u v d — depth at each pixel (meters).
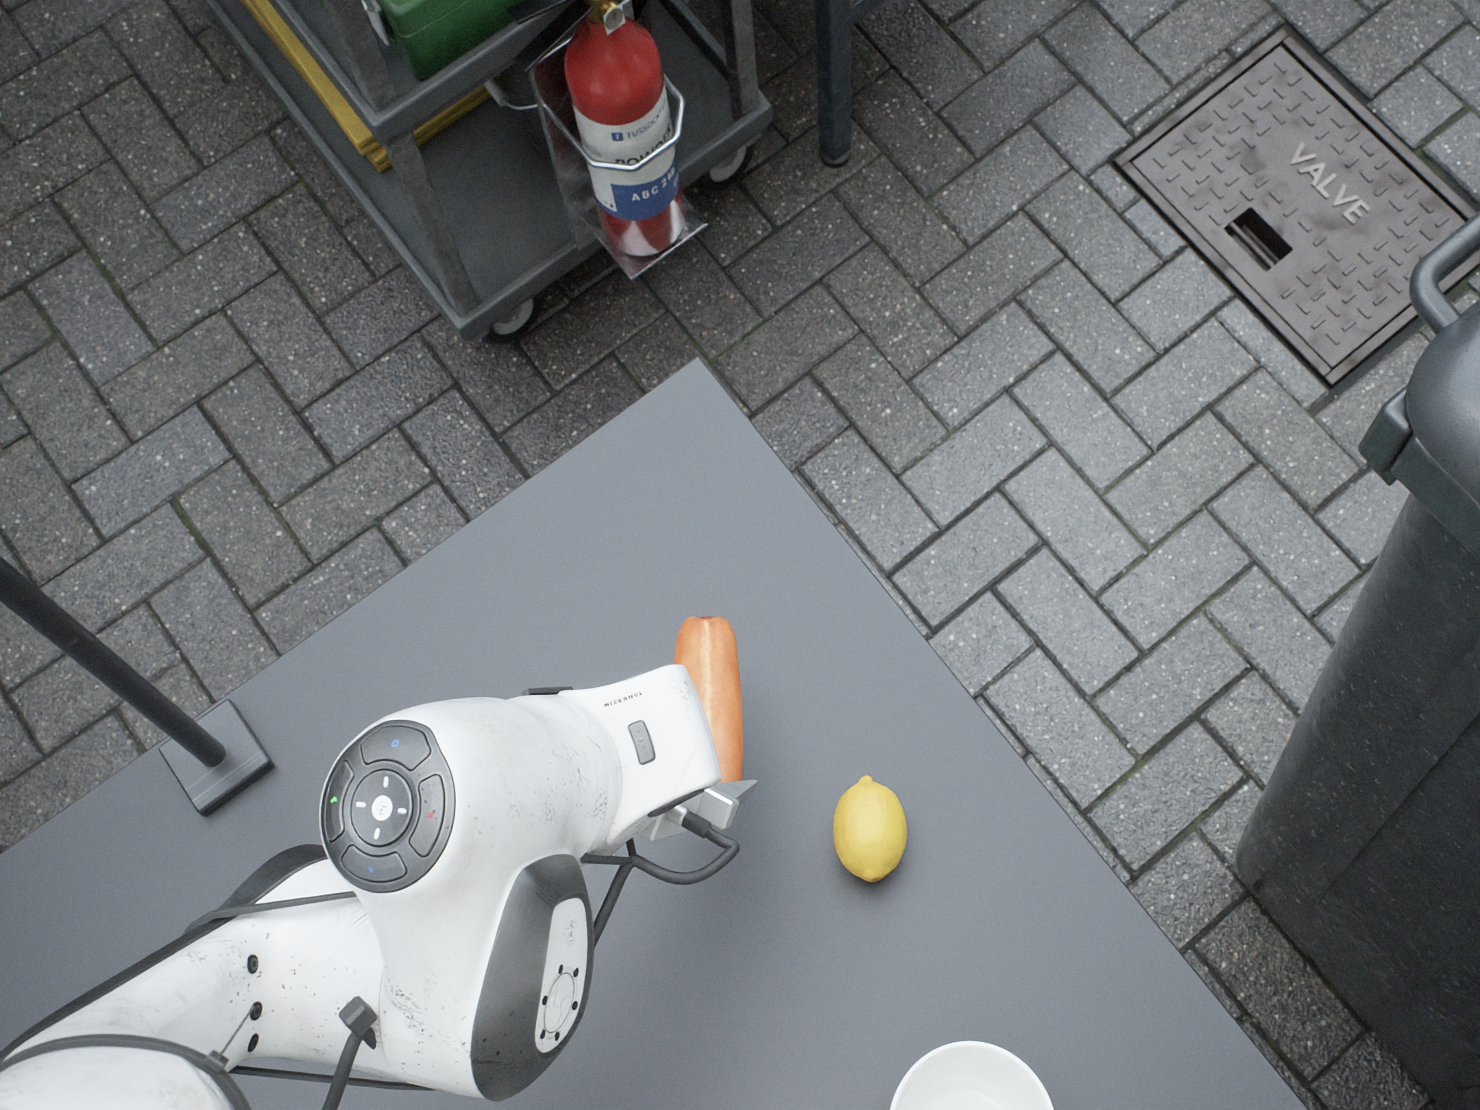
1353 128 2.221
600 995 1.058
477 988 0.682
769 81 2.268
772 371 2.110
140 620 2.002
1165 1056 1.039
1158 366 2.103
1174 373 2.099
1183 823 1.896
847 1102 1.032
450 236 1.798
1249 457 2.056
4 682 1.979
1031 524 2.032
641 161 1.694
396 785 0.653
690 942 1.069
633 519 1.175
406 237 1.982
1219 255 2.157
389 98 1.592
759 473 1.187
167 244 2.187
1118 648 1.971
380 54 1.545
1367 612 1.189
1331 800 1.464
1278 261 2.199
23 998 1.064
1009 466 2.058
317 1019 0.709
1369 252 2.156
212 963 0.676
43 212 2.205
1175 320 2.125
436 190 2.004
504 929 0.684
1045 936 1.067
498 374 2.113
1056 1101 1.031
